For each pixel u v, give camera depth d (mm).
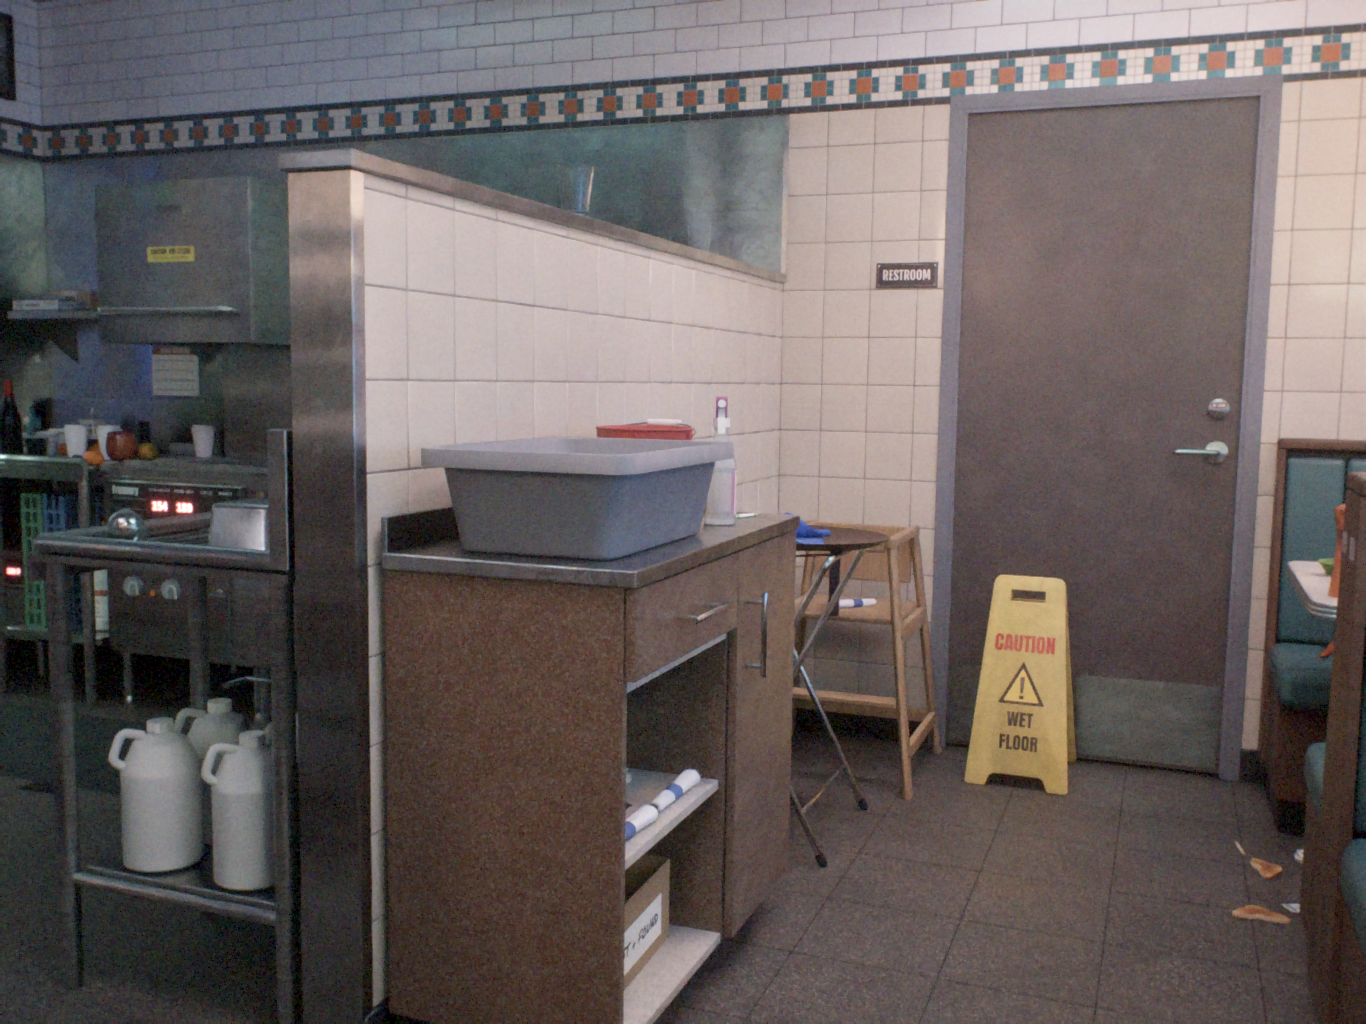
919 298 4081
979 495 4082
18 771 3773
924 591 4045
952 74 3979
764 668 2472
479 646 2067
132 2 5108
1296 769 3359
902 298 4101
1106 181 3856
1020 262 3969
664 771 2510
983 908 2898
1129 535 3927
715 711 2459
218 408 5079
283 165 2044
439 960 2154
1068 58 3852
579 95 4443
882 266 4109
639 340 3132
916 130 4036
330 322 2054
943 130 4005
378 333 2108
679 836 2512
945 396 4074
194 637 2725
